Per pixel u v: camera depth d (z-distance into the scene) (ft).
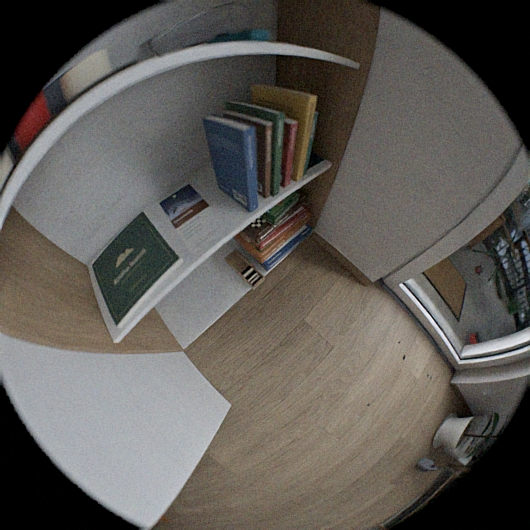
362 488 1.077
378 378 2.084
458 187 0.733
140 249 1.124
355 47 0.413
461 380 1.522
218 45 0.231
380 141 1.078
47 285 0.499
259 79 1.037
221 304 2.258
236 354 2.282
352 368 2.179
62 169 0.481
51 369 0.306
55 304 0.518
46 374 0.249
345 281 2.685
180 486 0.356
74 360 0.529
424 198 1.099
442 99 0.337
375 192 1.517
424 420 1.585
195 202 1.341
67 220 0.739
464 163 0.557
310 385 2.111
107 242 1.216
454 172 0.691
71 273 0.828
